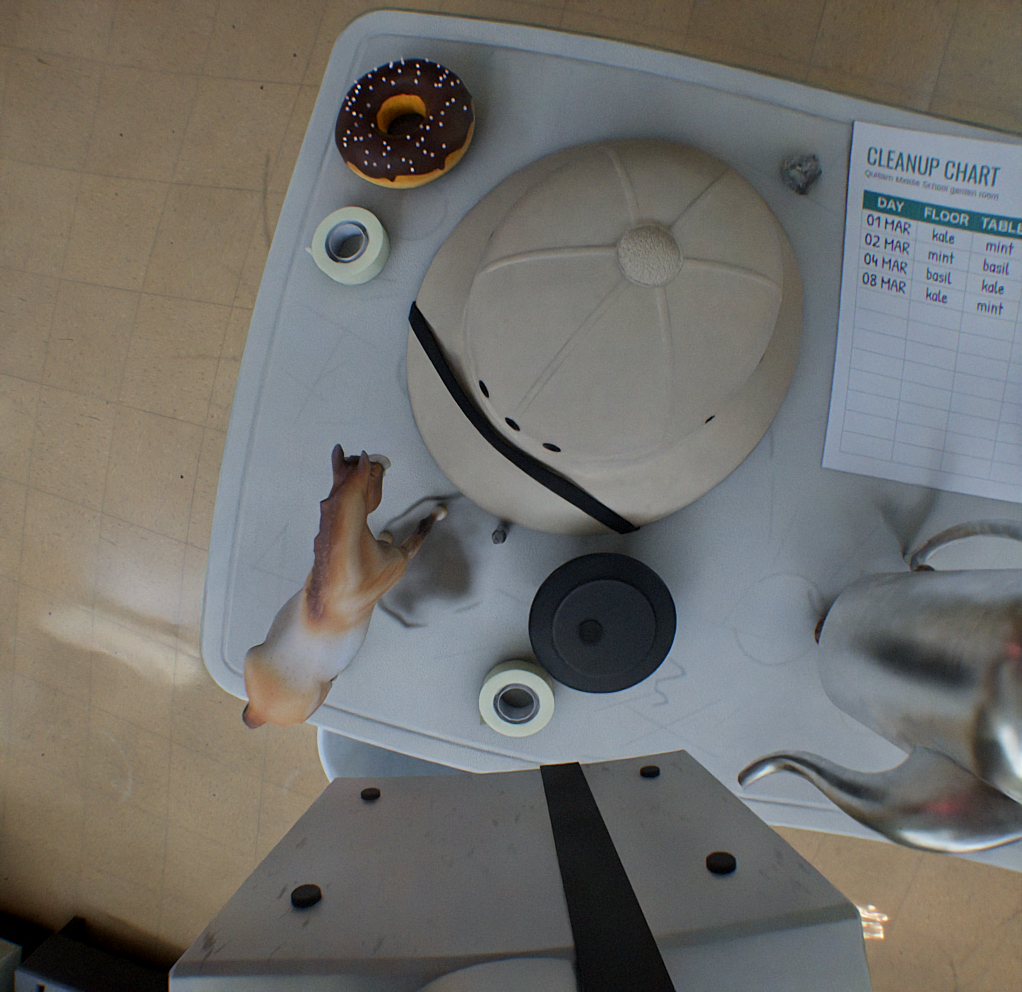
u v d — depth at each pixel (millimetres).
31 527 1219
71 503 1200
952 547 339
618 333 218
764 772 274
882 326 329
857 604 271
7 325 1175
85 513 1198
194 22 1066
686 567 357
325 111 348
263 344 367
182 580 1187
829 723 358
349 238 355
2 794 1312
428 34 337
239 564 383
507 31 332
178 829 1264
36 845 1319
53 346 1168
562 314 221
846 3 950
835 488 343
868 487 341
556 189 224
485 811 124
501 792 137
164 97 1088
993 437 328
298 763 1205
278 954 69
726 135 327
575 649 320
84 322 1154
